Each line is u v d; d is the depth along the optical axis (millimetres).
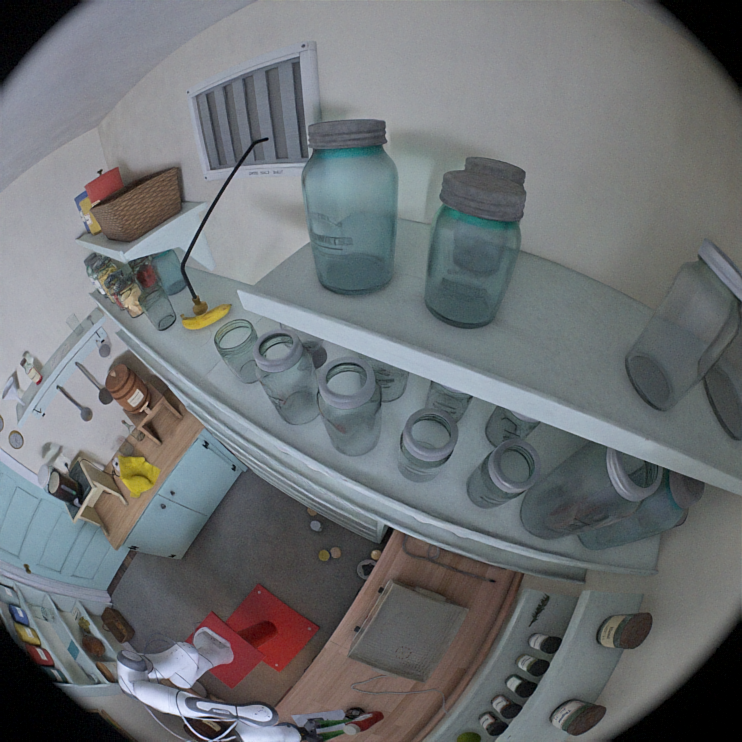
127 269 1014
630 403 208
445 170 363
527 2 100
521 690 221
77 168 577
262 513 1801
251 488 1925
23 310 566
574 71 157
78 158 552
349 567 1562
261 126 400
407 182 405
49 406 782
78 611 571
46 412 763
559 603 423
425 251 379
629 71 103
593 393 220
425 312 295
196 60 304
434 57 232
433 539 599
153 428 1380
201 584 1369
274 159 450
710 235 168
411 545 968
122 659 199
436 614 681
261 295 303
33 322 636
